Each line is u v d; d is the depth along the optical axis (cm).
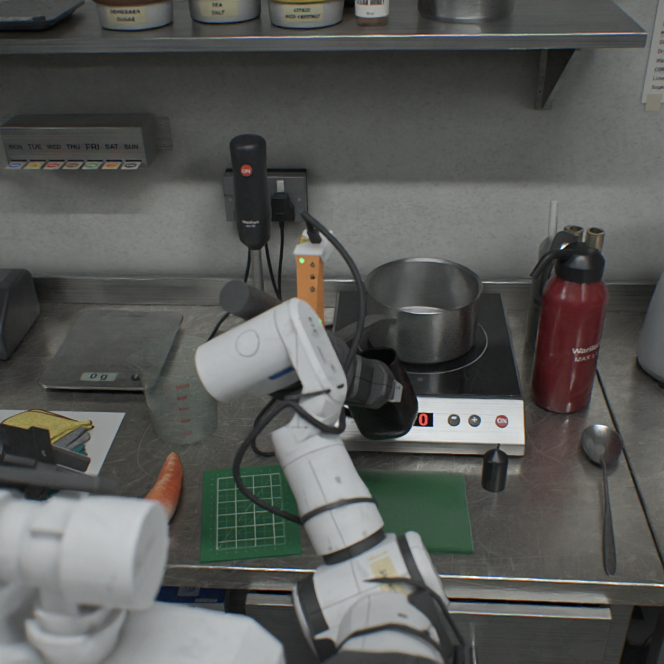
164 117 149.8
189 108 148.6
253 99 146.9
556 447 127.6
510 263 159.9
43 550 51.1
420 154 149.9
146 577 52.3
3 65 147.0
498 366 132.9
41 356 152.9
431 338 130.4
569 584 105.9
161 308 166.5
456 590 108.0
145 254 164.8
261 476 123.4
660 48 137.2
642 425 131.5
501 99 143.7
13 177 158.2
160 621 58.8
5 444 103.7
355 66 142.6
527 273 160.8
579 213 153.5
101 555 50.0
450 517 115.1
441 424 125.5
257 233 138.8
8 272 155.9
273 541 112.4
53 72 147.0
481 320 144.8
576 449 127.1
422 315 128.3
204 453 128.6
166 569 110.0
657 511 115.6
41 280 166.7
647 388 139.7
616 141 146.0
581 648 109.1
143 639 57.3
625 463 124.1
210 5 121.4
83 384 141.5
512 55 139.7
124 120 146.3
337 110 146.8
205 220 159.9
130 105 149.1
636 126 144.4
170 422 127.2
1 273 155.6
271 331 80.8
